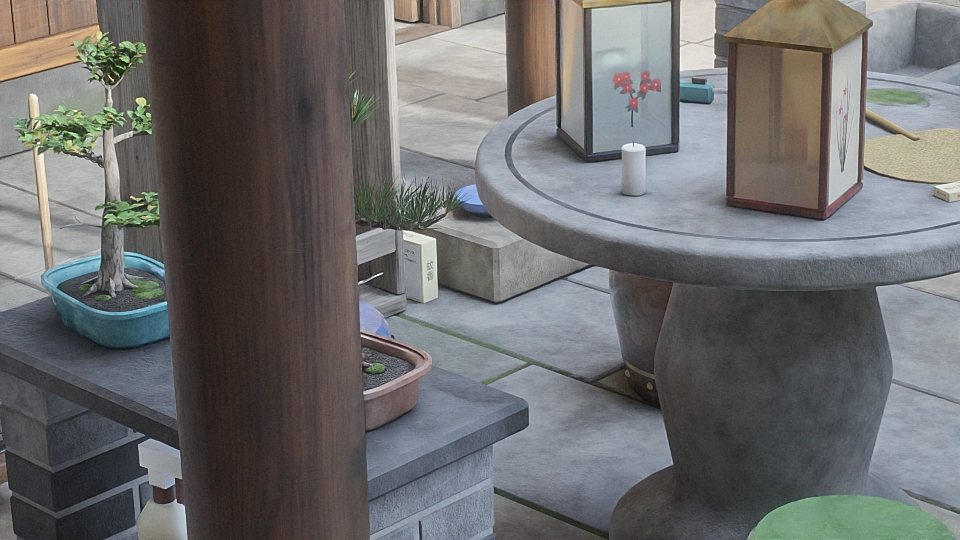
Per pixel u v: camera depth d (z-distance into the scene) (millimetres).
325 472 2150
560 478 4001
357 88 4645
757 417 3378
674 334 3465
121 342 2786
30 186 5616
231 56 1981
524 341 4593
